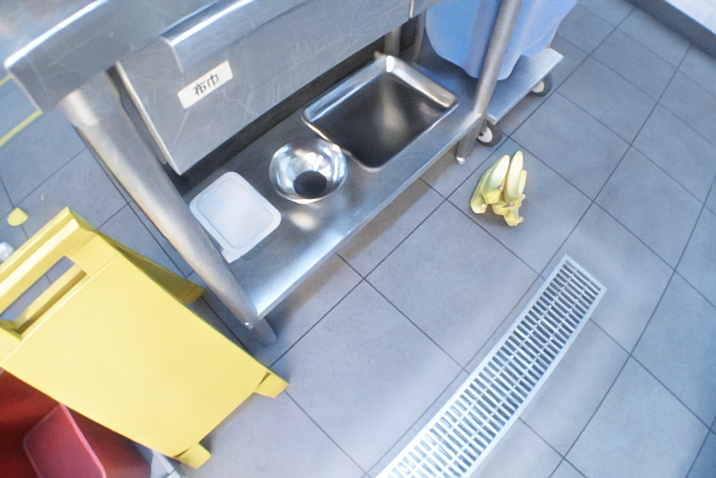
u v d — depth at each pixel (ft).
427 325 3.002
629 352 2.857
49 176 3.651
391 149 2.883
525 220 3.380
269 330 2.714
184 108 1.018
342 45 1.319
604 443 2.567
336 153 2.688
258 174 2.803
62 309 1.330
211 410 2.310
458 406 3.017
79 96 0.768
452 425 2.692
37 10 0.600
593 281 3.127
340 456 2.602
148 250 3.281
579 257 3.224
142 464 2.206
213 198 2.483
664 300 3.035
